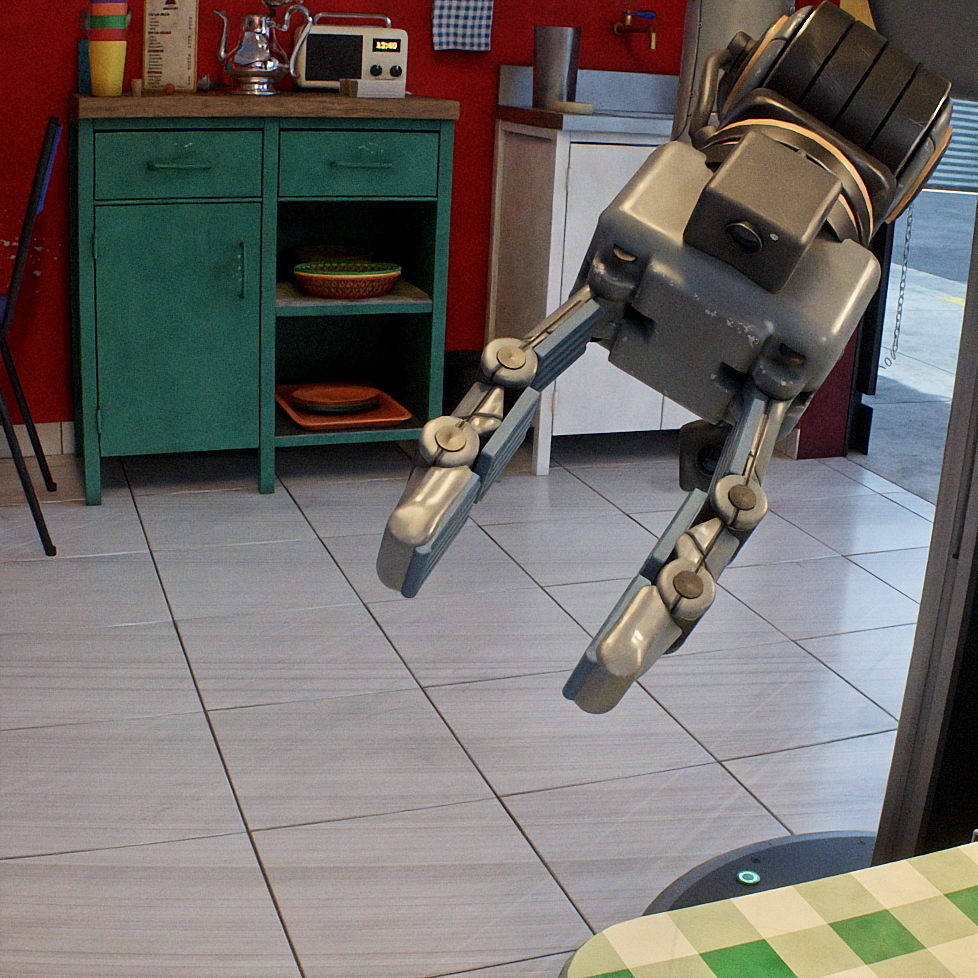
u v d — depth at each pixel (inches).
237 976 55.43
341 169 109.38
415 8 122.35
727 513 13.29
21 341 119.27
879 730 80.18
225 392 111.97
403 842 66.45
